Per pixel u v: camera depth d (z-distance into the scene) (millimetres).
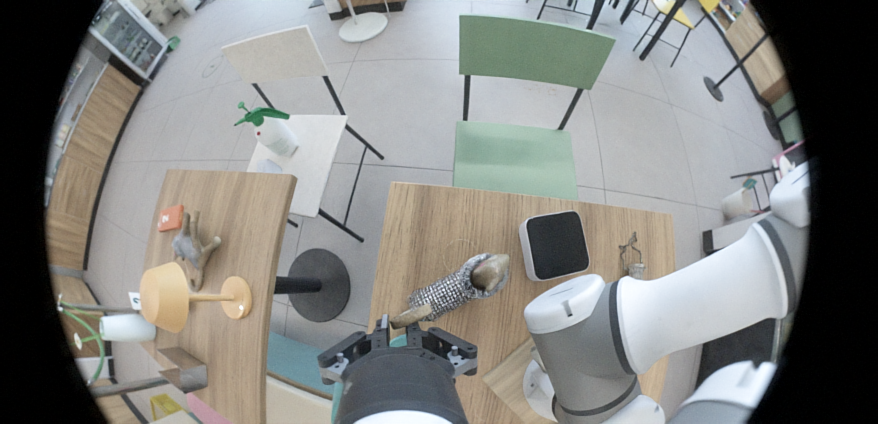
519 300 374
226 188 491
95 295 1316
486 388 339
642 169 1140
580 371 166
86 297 1090
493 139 767
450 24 1565
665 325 120
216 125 1566
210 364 379
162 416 925
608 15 1534
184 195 508
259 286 419
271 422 570
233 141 1480
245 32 1961
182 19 2921
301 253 1182
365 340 206
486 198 424
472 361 174
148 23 1922
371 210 1226
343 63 1546
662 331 121
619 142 1197
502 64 572
